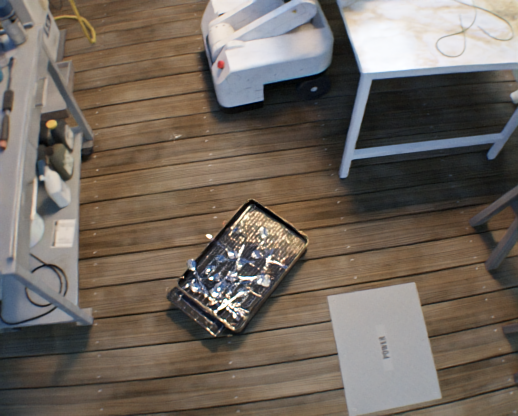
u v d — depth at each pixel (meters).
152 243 2.274
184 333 2.093
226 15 2.338
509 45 1.731
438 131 2.511
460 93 2.612
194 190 2.386
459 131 2.504
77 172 2.215
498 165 2.414
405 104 2.581
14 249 1.344
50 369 2.025
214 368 2.028
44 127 2.142
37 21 2.458
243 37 2.269
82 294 2.173
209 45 2.407
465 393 1.948
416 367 2.003
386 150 2.209
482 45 1.728
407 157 2.441
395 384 1.976
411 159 2.442
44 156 2.089
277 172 2.418
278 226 2.212
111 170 2.446
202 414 1.946
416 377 1.985
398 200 2.341
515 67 1.739
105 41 2.835
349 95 2.621
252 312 1.995
